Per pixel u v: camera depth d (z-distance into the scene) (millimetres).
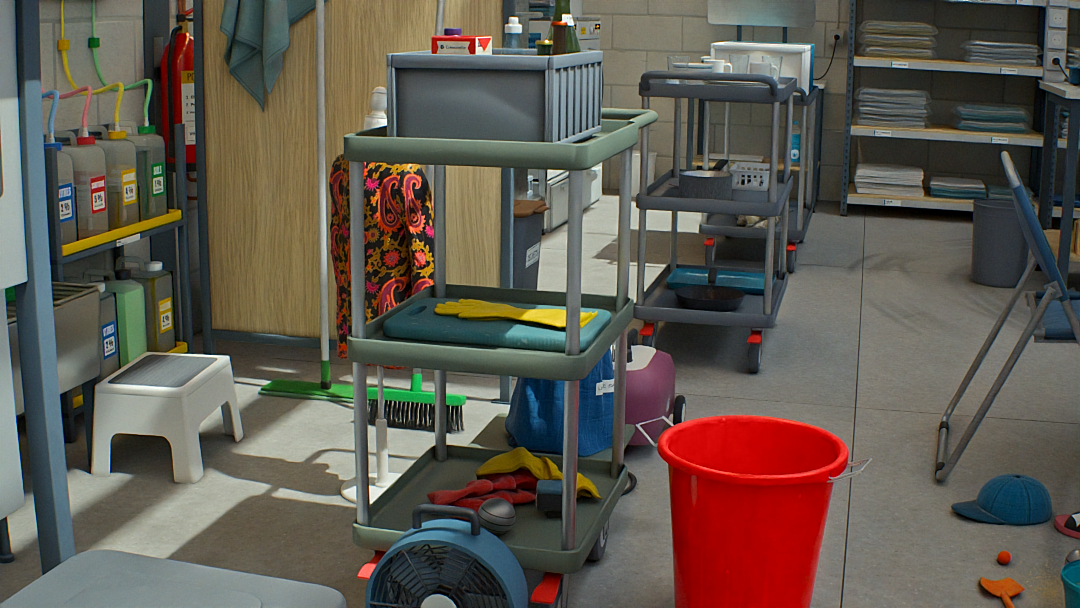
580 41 7150
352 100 3725
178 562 1302
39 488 1359
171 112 4063
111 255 3978
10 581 2512
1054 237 5648
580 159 2116
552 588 2285
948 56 7640
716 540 2181
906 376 4114
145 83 3790
